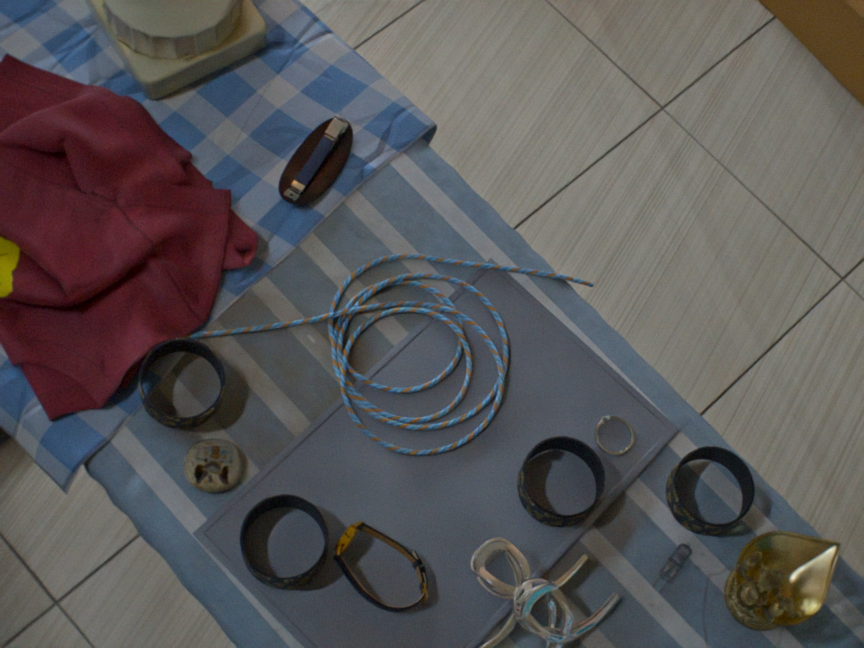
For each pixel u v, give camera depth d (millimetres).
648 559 1018
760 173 2234
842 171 2257
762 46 2337
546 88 2246
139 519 983
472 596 988
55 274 1013
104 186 1048
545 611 993
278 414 1025
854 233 2212
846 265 2187
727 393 2073
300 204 1083
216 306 1052
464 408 1043
